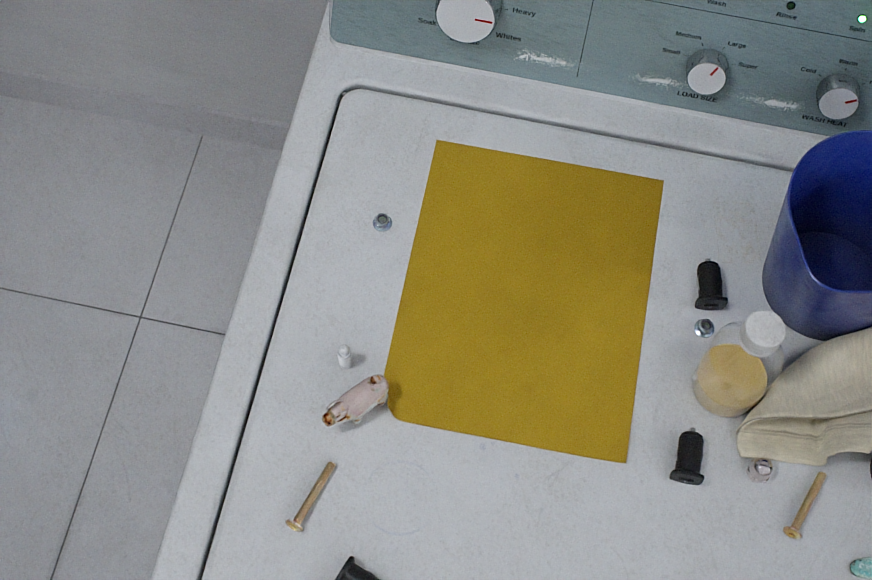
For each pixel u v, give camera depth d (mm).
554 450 1014
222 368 1038
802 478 1010
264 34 1895
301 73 1973
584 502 998
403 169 1121
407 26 1141
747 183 1124
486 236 1094
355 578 947
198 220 2139
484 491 999
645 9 1080
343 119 1142
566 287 1075
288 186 1111
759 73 1104
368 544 979
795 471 1013
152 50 2005
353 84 1163
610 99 1158
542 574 973
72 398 2000
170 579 964
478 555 978
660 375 1045
